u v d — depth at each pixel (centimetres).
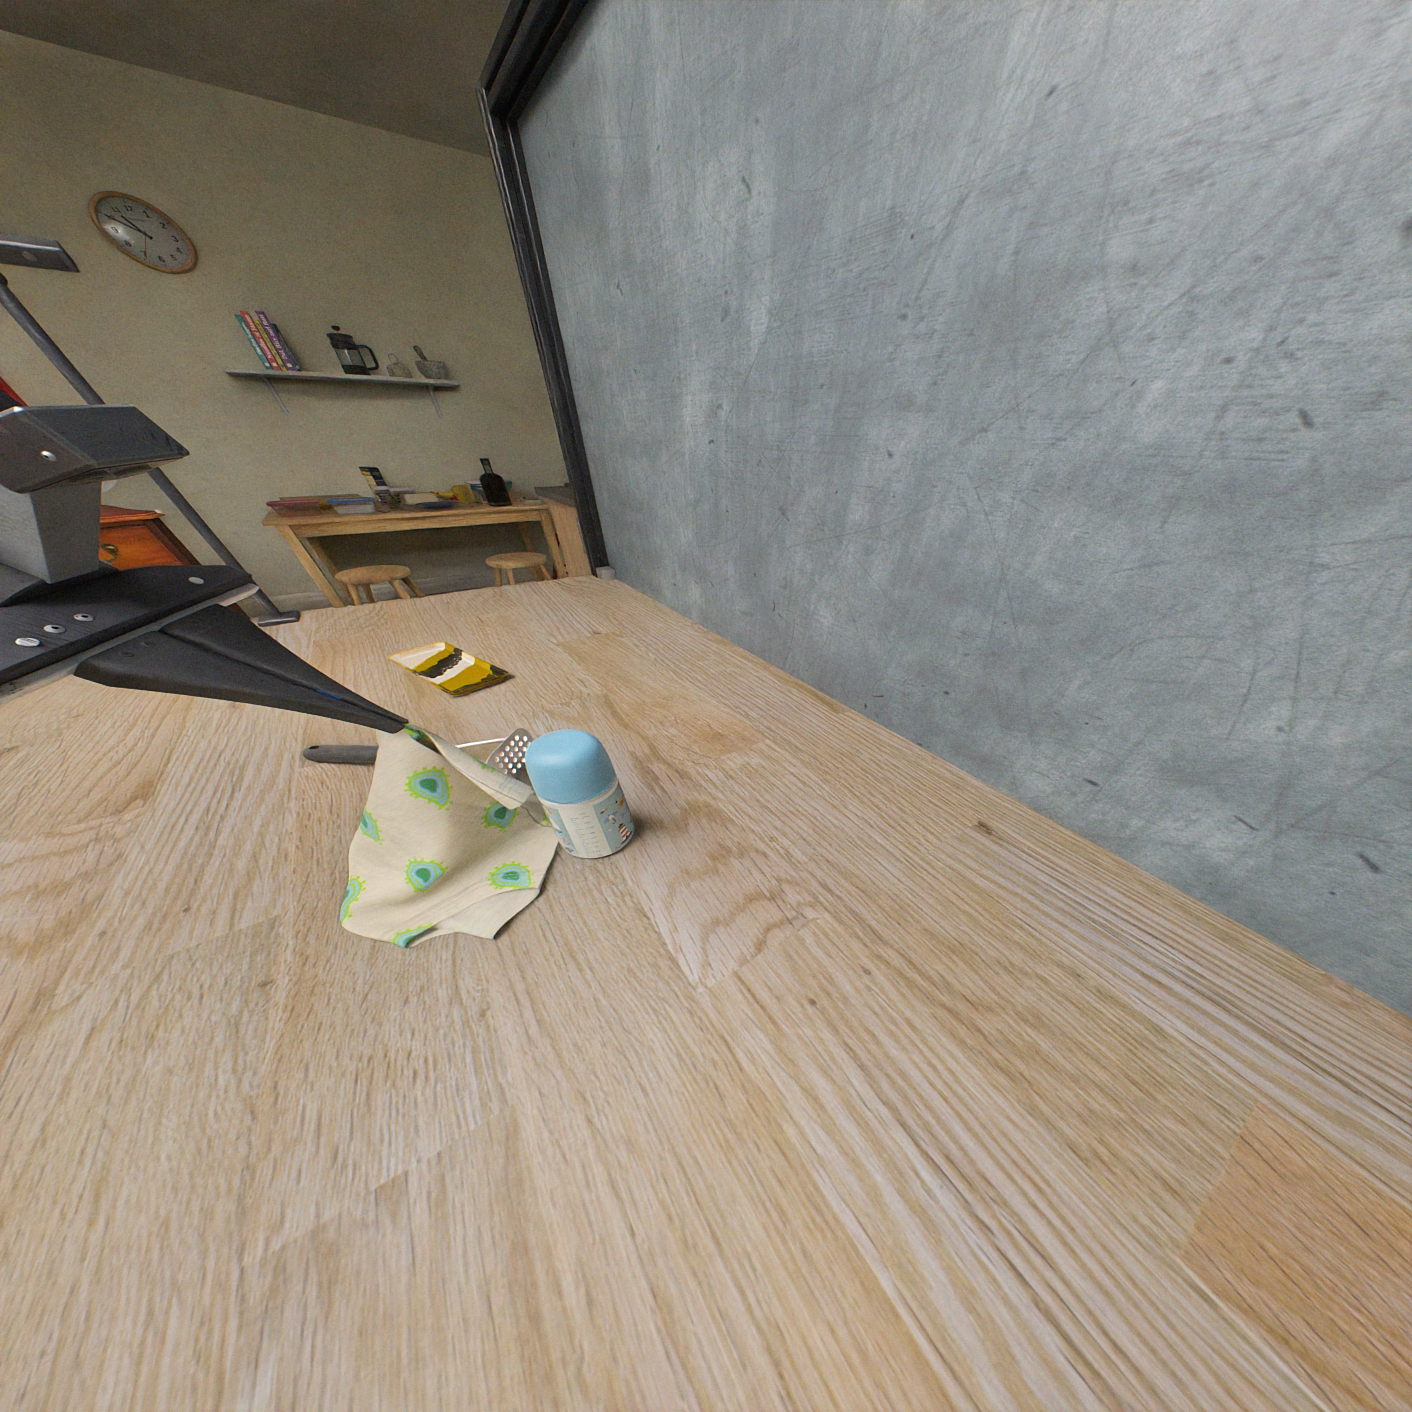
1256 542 27.8
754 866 41.9
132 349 191.1
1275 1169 25.0
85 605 22.3
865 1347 19.9
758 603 73.4
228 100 168.8
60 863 41.3
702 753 56.5
